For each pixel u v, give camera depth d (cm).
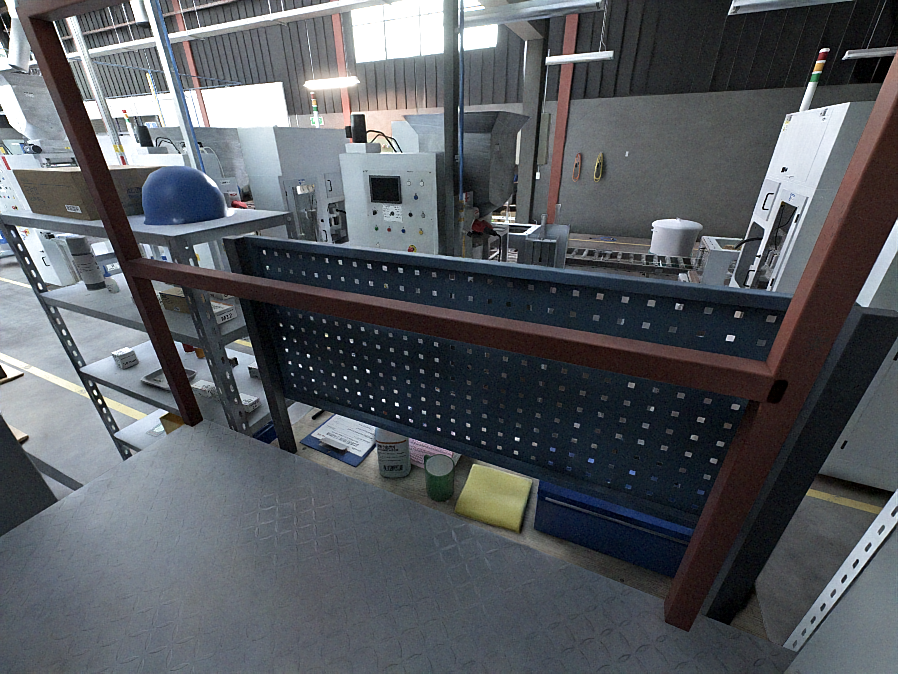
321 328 93.8
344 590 76.6
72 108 83.4
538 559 81.8
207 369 161.3
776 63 580.5
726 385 49.0
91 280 148.8
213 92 1041.7
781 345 45.7
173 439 116.9
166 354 110.6
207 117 1085.0
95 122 1342.2
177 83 285.9
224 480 102.3
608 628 70.0
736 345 56.9
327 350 96.3
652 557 82.4
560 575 78.7
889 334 45.2
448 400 85.9
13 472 106.9
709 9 586.7
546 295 66.1
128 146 561.7
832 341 42.4
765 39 575.1
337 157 436.1
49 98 453.4
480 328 61.0
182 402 117.5
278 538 86.9
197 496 97.7
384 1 648.8
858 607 42.9
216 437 117.5
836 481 211.8
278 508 94.1
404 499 96.0
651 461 70.8
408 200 239.0
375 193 246.3
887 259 161.0
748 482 53.0
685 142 661.8
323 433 125.2
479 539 86.1
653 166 695.1
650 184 708.4
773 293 51.6
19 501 109.1
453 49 195.9
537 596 75.1
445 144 217.4
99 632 70.5
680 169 680.3
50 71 79.4
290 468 105.8
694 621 70.8
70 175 111.1
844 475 199.4
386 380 91.7
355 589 76.7
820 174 214.9
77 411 277.1
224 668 65.4
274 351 102.8
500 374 77.0
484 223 244.6
